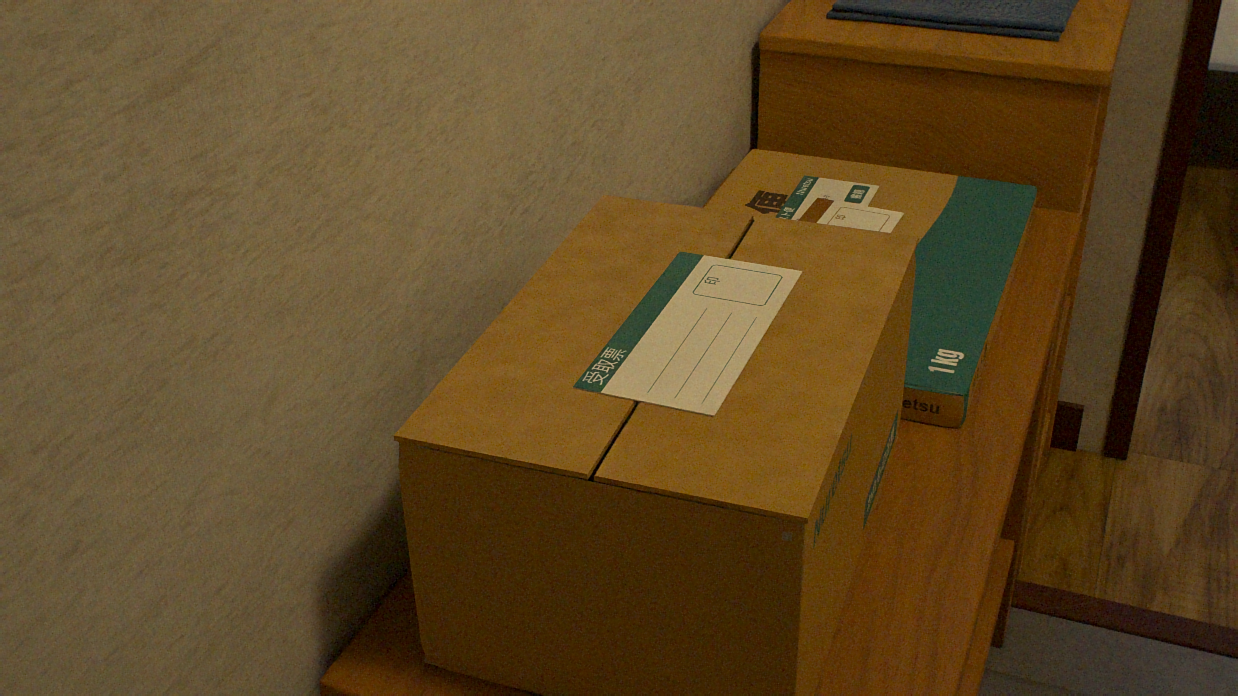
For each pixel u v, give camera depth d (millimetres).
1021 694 1261
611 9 906
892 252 758
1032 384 897
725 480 583
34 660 503
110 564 533
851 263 748
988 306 934
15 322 465
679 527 585
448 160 732
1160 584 1385
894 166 1228
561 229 893
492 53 758
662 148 1050
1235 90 2539
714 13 1110
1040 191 1189
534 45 806
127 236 509
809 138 1246
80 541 515
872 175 1122
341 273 652
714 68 1136
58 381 489
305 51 593
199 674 602
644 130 1006
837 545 658
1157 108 1366
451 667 682
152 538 555
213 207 553
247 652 635
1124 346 1503
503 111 783
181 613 582
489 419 626
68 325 489
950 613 713
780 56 1217
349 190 646
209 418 576
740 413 626
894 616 712
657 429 616
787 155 1161
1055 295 997
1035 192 1087
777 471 587
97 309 501
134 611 552
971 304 937
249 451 608
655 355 669
